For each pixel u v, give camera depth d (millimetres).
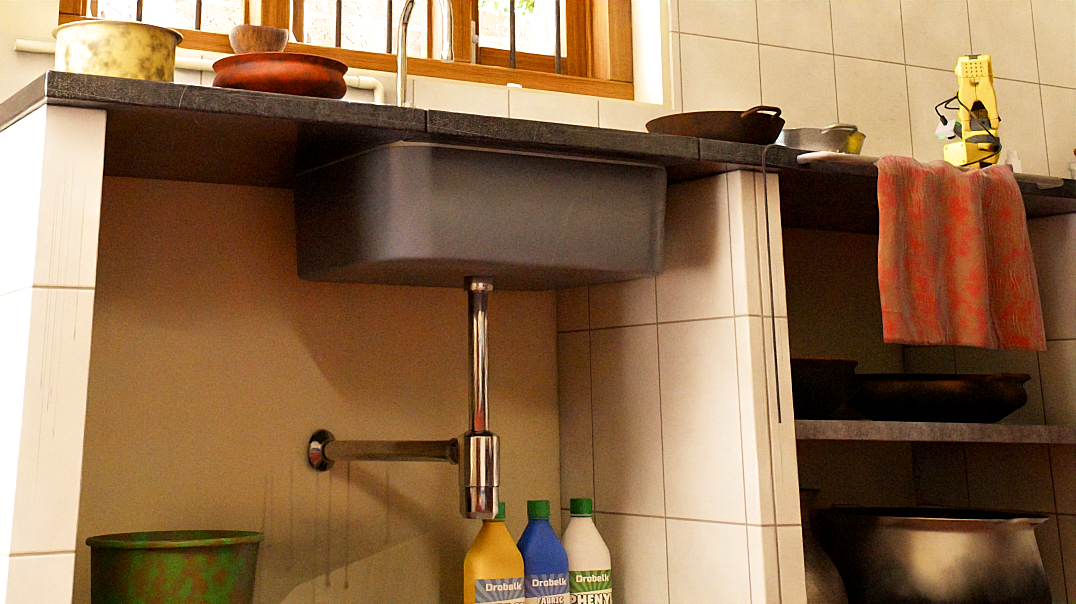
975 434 2639
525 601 2461
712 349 2484
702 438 2480
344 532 2598
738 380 2422
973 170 2586
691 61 3165
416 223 2226
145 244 2548
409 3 2799
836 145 2845
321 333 2658
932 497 3149
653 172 2431
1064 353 2921
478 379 2418
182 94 2021
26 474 1865
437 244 2229
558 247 2325
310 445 2585
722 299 2477
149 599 2012
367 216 2286
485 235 2269
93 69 2063
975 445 3072
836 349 3183
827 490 3089
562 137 2287
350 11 4343
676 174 2535
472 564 2411
